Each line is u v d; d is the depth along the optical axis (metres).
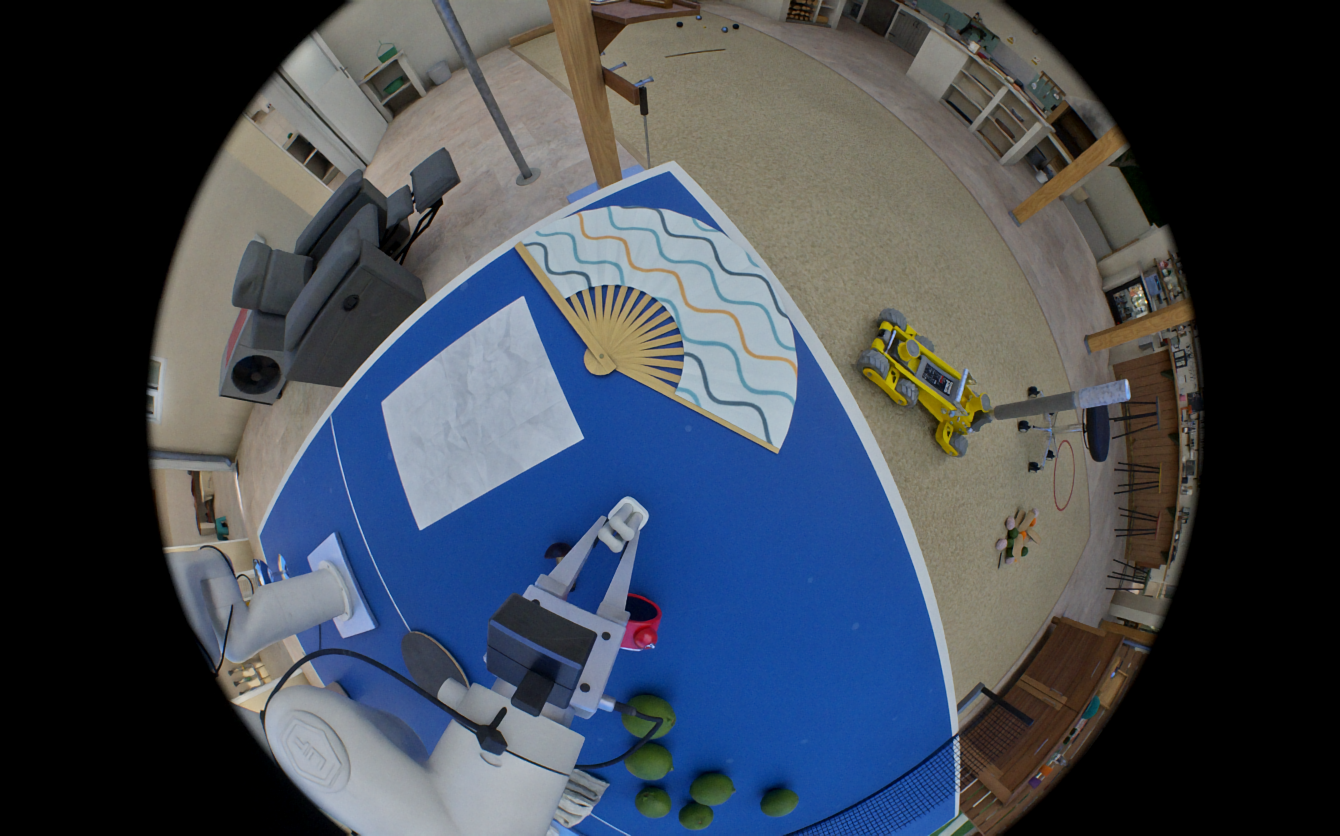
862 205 1.230
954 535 1.058
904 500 1.080
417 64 1.118
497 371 0.357
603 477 0.344
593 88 0.589
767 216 1.208
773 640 0.323
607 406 0.352
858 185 1.247
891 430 1.110
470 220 1.220
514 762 0.074
